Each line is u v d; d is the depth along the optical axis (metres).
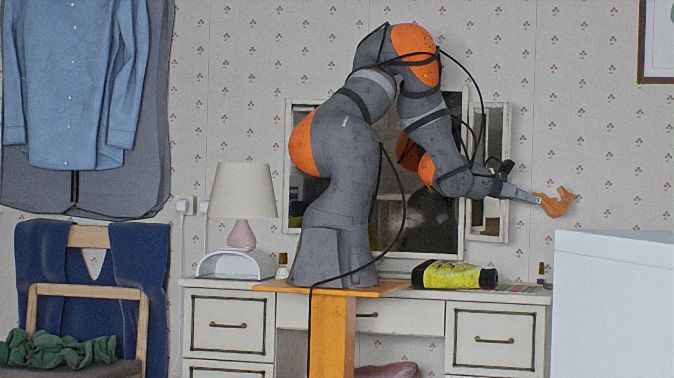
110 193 4.675
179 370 4.761
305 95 4.648
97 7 4.615
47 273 4.752
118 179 4.667
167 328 4.768
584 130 4.448
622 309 2.012
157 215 4.770
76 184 4.700
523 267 4.498
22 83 4.675
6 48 4.668
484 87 4.516
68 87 4.633
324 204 3.681
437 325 4.120
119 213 4.671
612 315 2.039
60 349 4.397
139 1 4.565
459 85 4.534
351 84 3.828
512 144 4.499
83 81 4.633
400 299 4.143
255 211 4.460
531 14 4.479
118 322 4.766
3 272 4.899
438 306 4.119
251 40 4.686
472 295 4.081
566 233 2.184
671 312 1.885
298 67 4.652
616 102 4.425
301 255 3.639
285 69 4.662
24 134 4.659
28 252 4.760
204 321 4.279
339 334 3.704
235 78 4.701
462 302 4.103
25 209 4.746
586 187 4.450
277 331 4.257
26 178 4.741
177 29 4.743
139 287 4.676
